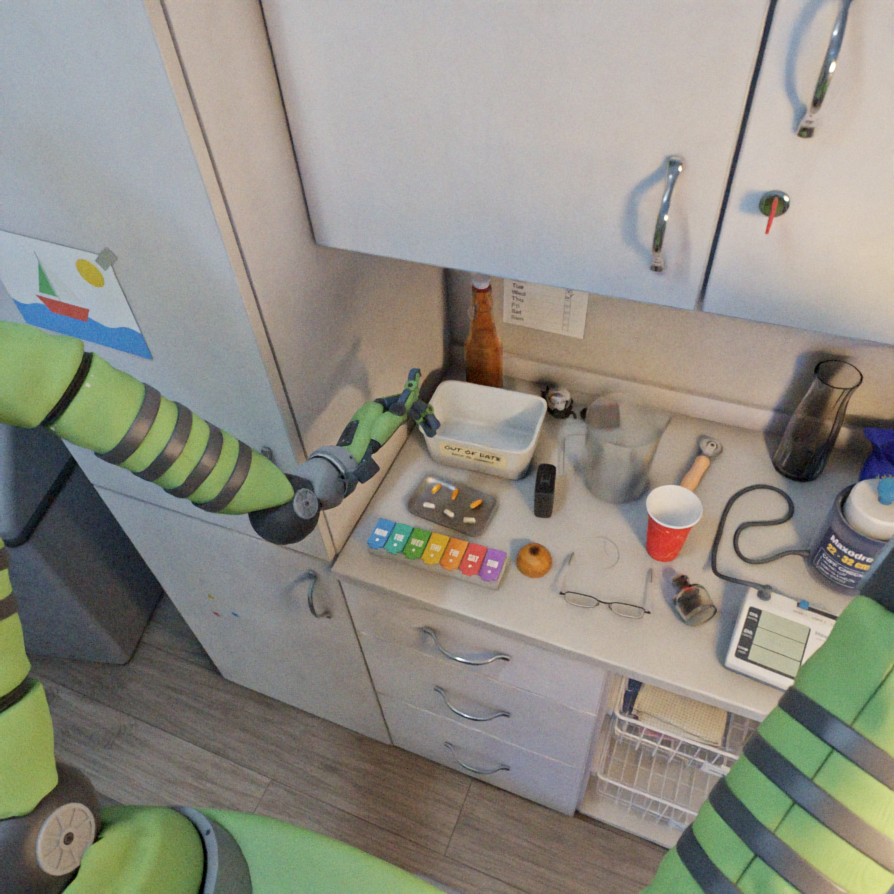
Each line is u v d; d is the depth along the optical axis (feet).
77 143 2.296
